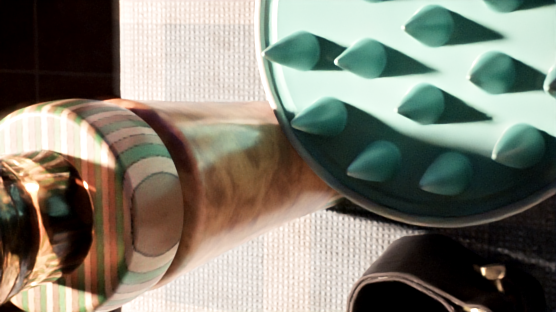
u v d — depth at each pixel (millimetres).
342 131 196
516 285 215
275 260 254
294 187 203
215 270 264
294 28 199
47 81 1428
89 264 155
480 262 225
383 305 230
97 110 158
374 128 193
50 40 1417
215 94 258
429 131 187
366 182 194
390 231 238
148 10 266
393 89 190
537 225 221
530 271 223
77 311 157
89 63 1388
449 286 207
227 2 254
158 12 264
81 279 156
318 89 198
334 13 195
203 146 172
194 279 267
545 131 175
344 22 194
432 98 183
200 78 260
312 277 250
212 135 177
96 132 152
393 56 190
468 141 183
